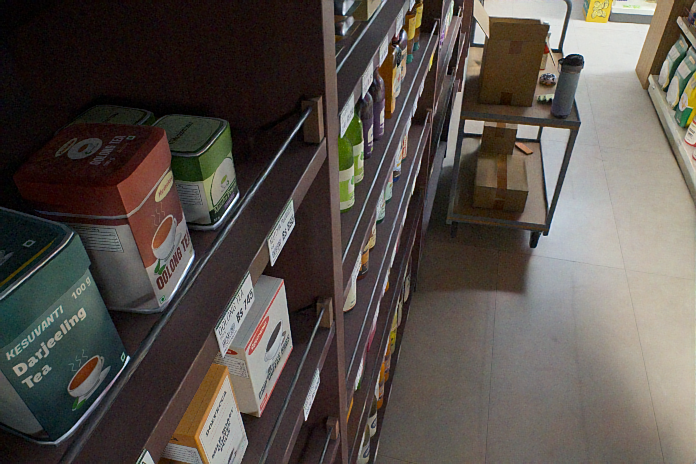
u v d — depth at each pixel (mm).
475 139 3161
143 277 354
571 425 1904
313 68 522
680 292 2403
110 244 334
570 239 2704
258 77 544
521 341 2204
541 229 2510
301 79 533
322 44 504
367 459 1654
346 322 1158
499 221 2535
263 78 543
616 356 2135
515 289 2437
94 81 601
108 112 456
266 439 619
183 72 564
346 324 1153
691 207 2898
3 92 605
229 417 542
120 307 375
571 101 2156
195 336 359
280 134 574
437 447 1849
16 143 569
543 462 1799
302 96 545
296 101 550
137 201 322
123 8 534
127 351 350
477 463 1802
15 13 571
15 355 254
